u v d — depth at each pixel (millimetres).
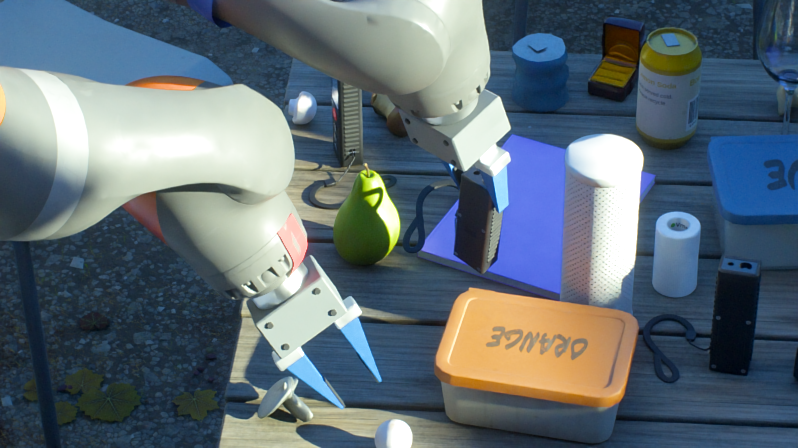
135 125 1796
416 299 2248
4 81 1706
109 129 1781
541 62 2473
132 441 3191
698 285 2262
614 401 2032
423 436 2088
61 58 3184
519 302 2133
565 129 2483
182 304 3435
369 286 2266
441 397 2131
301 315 1973
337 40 1829
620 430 2091
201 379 3296
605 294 2132
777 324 2212
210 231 1906
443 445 2078
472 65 1922
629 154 2081
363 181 2247
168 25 4074
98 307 3432
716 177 2273
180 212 1890
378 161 2438
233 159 1847
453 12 1847
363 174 2255
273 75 3939
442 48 1838
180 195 1880
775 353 2177
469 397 2069
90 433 3203
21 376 3305
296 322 1974
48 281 3484
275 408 2093
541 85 2493
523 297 2139
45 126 1728
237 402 2139
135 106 1805
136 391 3268
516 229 2322
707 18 4075
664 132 2429
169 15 4101
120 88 1816
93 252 3541
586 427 2059
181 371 3311
